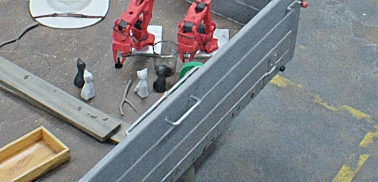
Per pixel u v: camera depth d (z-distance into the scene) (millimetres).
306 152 4033
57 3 3714
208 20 3507
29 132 3218
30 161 3094
